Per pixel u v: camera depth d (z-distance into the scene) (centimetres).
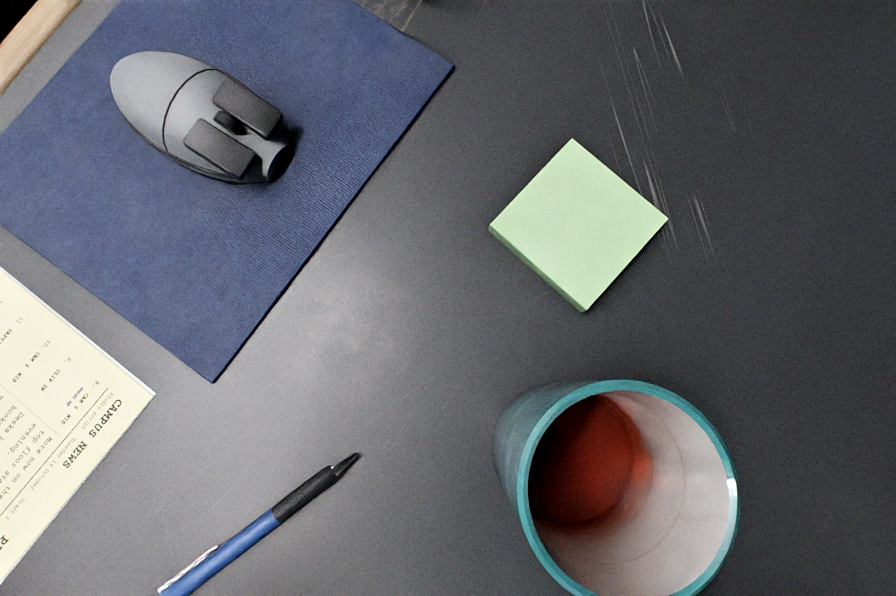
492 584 24.9
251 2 30.0
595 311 27.1
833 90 29.2
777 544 25.1
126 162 28.3
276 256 27.4
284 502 24.7
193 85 25.5
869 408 26.2
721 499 16.9
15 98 29.3
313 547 25.2
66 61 29.7
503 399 26.4
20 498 25.6
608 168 28.5
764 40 29.7
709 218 28.0
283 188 28.0
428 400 26.4
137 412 26.3
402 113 28.8
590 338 26.9
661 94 29.2
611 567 18.7
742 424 26.1
